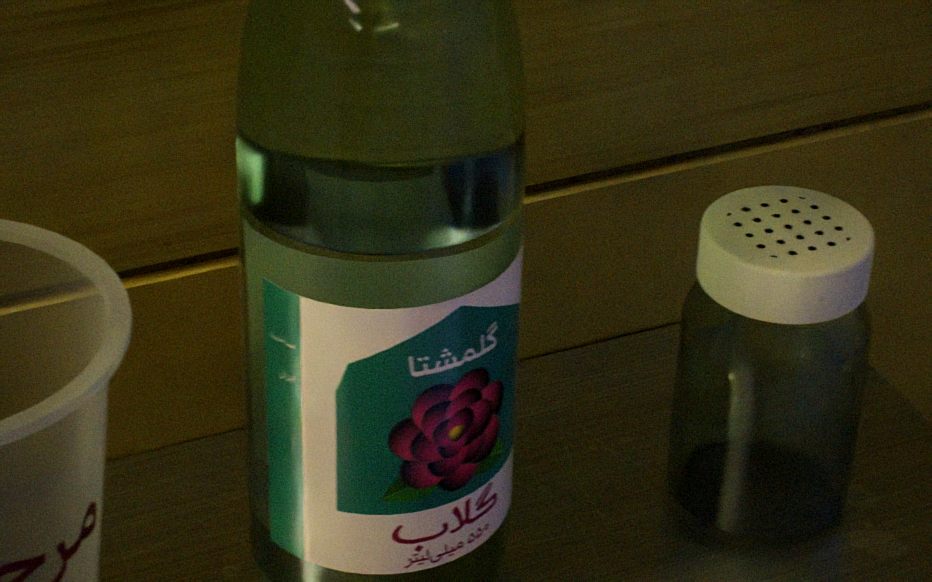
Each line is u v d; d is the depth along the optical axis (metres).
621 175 0.664
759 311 0.565
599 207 0.664
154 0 0.564
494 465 0.562
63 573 0.494
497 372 0.545
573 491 0.626
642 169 0.668
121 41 0.566
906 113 0.703
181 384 0.632
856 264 0.563
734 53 0.656
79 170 0.581
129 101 0.576
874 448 0.648
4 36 0.551
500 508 0.575
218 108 0.589
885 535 0.614
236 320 0.628
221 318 0.626
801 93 0.676
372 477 0.542
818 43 0.668
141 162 0.588
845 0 0.663
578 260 0.672
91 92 0.570
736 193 0.590
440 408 0.535
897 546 0.610
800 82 0.673
